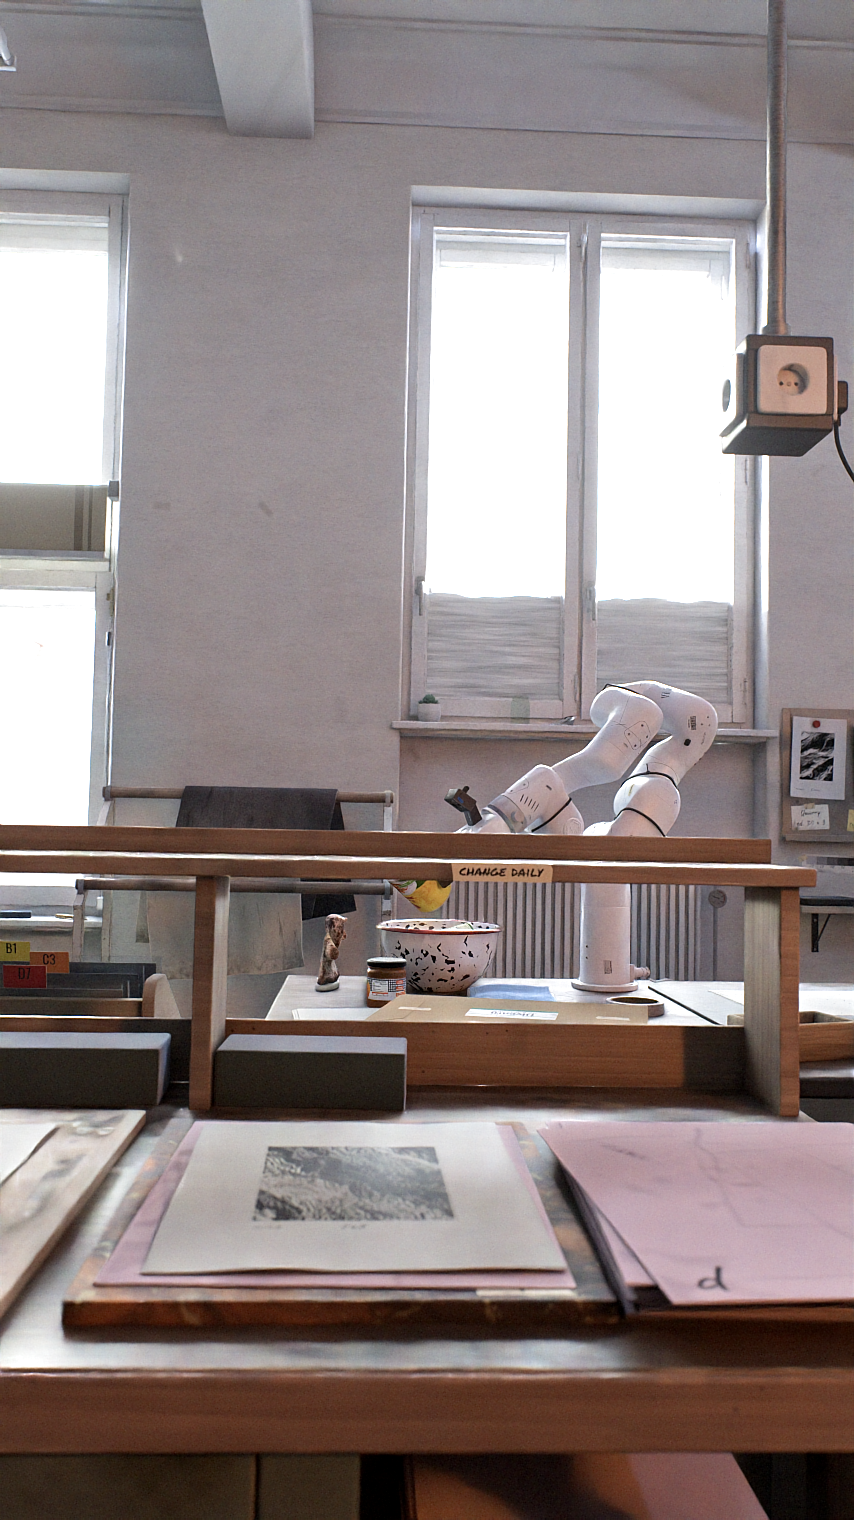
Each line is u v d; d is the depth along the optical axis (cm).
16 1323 74.7
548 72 423.4
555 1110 132.4
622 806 229.8
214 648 415.3
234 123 417.8
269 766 413.9
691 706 229.0
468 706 430.5
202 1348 71.7
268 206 424.8
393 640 418.1
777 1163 101.3
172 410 419.3
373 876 129.6
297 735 414.9
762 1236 83.3
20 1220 89.9
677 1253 79.7
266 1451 68.3
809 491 427.3
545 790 214.4
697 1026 145.0
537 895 418.8
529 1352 72.1
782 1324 76.9
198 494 418.1
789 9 398.1
